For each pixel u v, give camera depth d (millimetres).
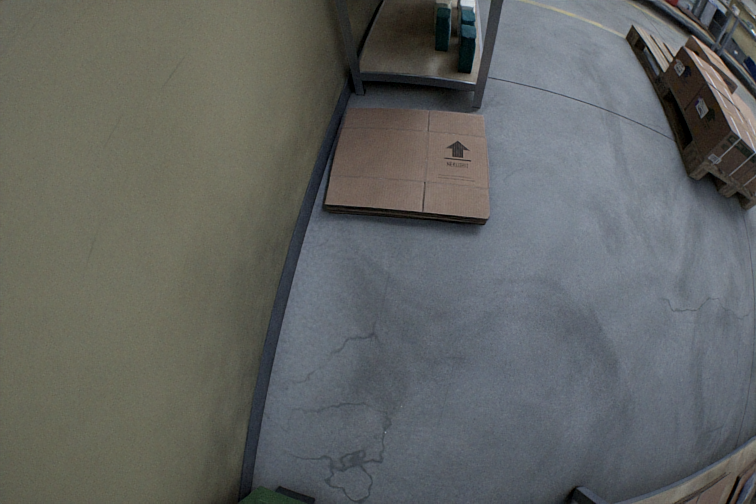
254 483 696
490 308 799
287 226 815
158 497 318
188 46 326
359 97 1103
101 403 252
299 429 750
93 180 240
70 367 210
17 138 118
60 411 177
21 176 136
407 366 779
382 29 1082
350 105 1094
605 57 1091
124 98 253
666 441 521
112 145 257
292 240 850
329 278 884
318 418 756
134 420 311
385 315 831
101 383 259
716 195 761
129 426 298
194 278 467
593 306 750
